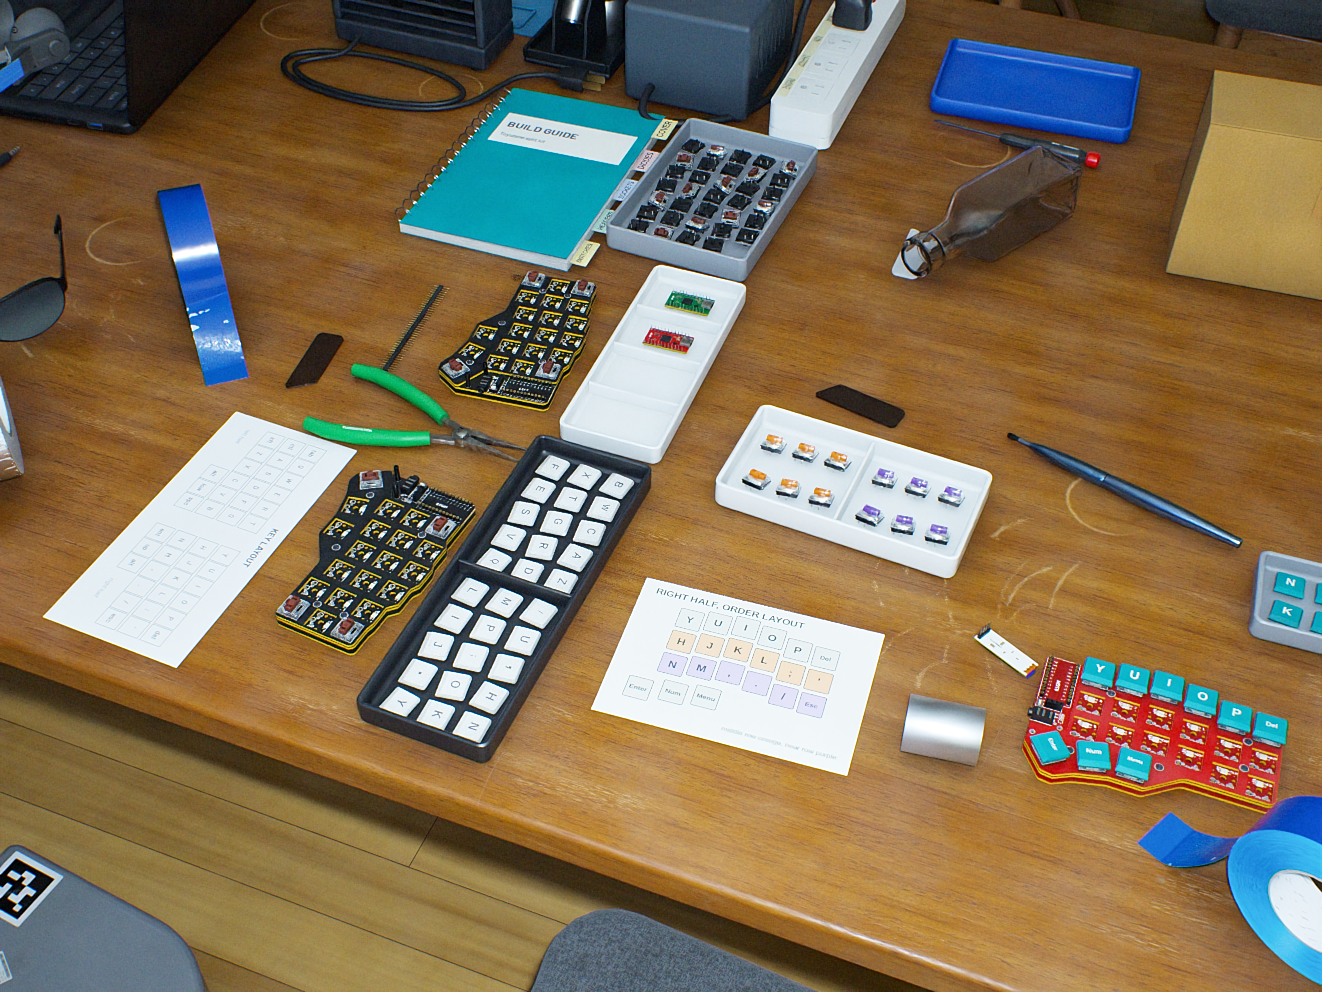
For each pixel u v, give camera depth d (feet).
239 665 2.928
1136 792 2.743
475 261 3.842
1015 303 3.751
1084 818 2.712
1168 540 3.193
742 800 2.729
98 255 3.839
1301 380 3.561
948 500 3.213
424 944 5.213
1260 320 3.717
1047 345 3.639
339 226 3.940
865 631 3.007
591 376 3.464
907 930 2.553
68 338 3.609
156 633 2.978
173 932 4.663
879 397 3.499
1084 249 3.913
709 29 4.134
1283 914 2.484
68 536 3.160
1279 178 3.586
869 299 3.755
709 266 3.791
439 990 5.096
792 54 4.384
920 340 3.646
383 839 5.500
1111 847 2.671
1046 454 3.338
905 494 3.260
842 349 3.618
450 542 3.153
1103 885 2.618
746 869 2.630
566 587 3.042
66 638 2.969
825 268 3.841
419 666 2.897
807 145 4.106
